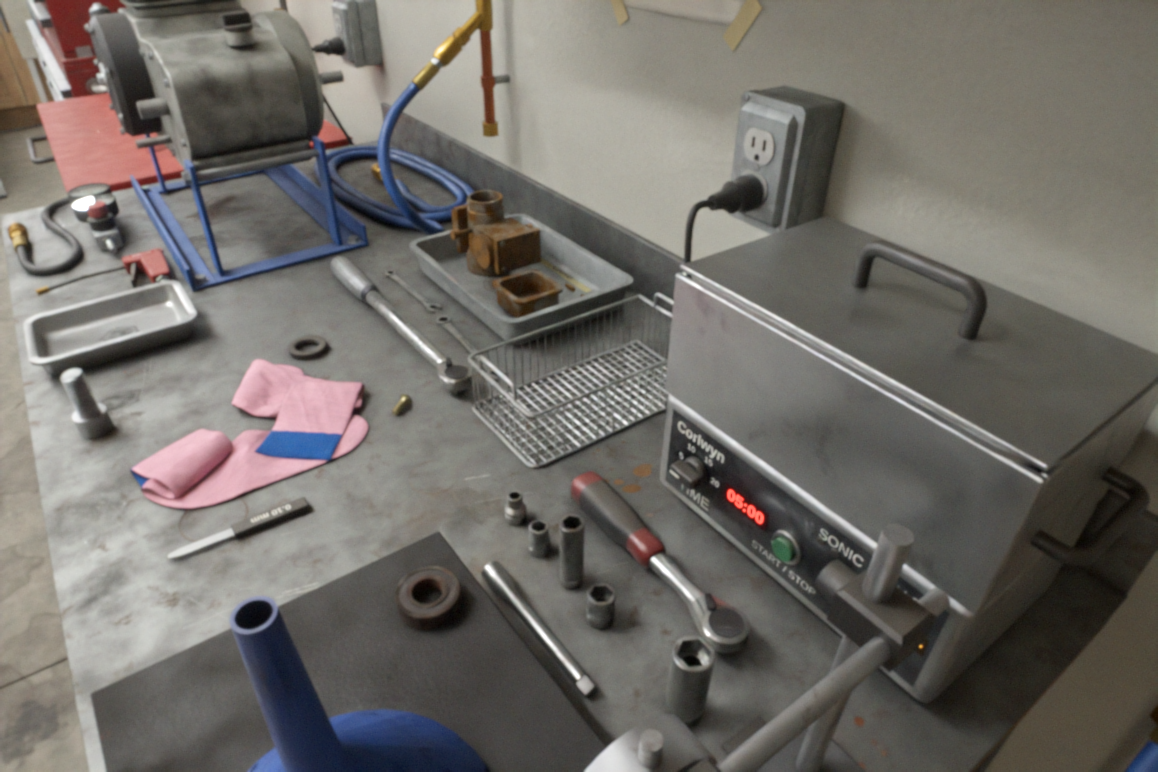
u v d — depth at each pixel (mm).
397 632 454
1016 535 365
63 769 1306
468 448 685
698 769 244
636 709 473
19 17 3856
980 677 492
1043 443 356
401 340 838
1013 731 696
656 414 731
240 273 962
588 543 591
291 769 273
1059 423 369
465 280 954
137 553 574
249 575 558
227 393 751
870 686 487
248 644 231
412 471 658
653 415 728
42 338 821
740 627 496
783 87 655
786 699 480
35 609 1596
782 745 259
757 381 484
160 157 1361
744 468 525
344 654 440
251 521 595
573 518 529
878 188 624
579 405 741
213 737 395
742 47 690
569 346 832
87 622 519
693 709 450
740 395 503
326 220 1107
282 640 239
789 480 492
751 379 489
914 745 453
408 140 1368
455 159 1236
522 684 426
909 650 296
